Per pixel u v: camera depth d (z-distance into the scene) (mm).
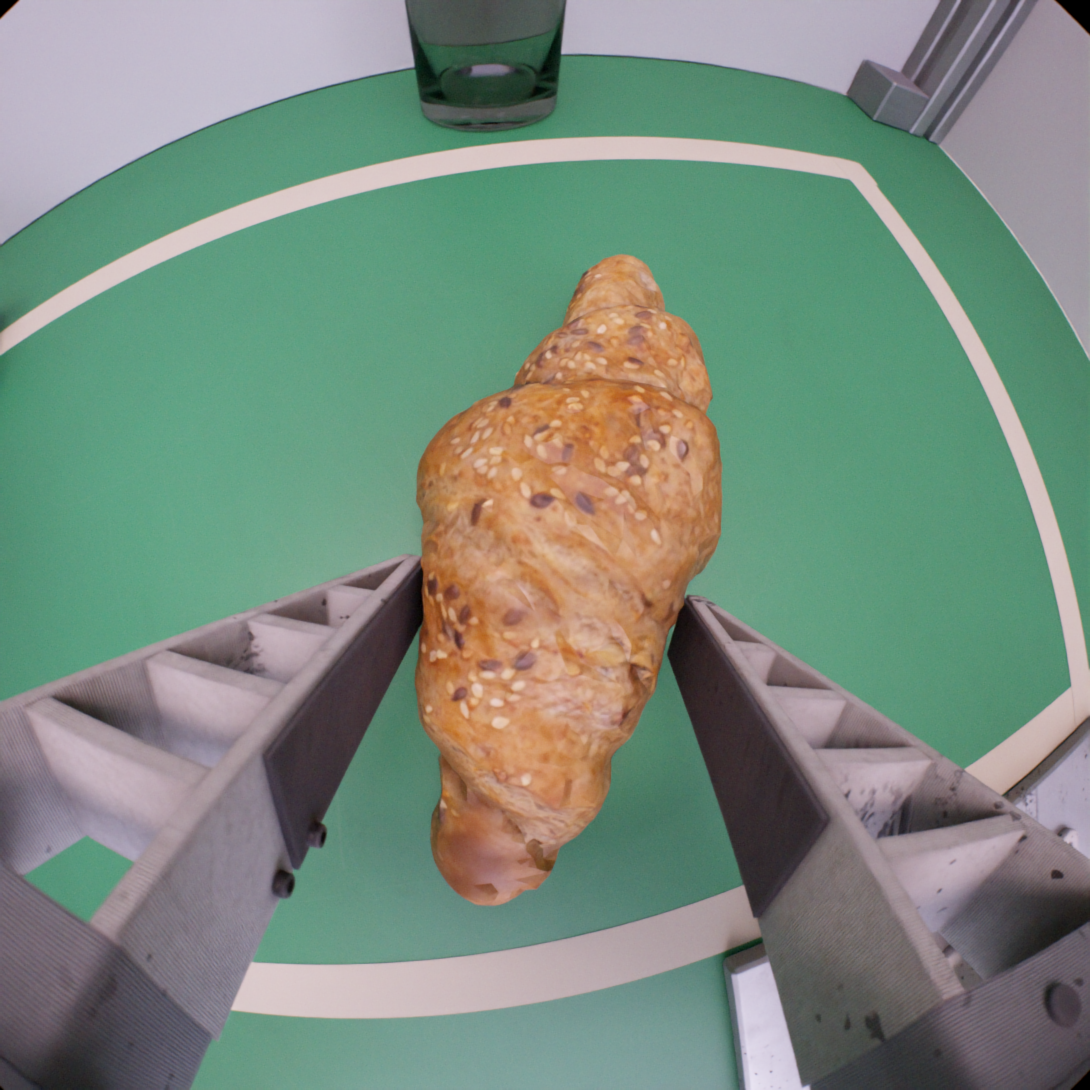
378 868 102
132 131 147
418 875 102
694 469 83
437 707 80
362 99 171
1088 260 138
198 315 136
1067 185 126
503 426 80
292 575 117
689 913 101
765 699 61
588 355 91
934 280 158
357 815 105
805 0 140
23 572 112
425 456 91
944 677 117
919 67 159
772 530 125
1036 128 124
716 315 142
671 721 113
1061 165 123
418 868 102
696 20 165
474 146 160
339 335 134
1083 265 143
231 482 122
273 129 165
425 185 152
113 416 126
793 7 146
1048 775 101
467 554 79
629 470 77
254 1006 87
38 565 113
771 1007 86
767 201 160
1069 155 113
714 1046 90
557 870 104
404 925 98
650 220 151
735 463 129
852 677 117
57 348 133
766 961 90
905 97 173
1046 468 139
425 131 162
